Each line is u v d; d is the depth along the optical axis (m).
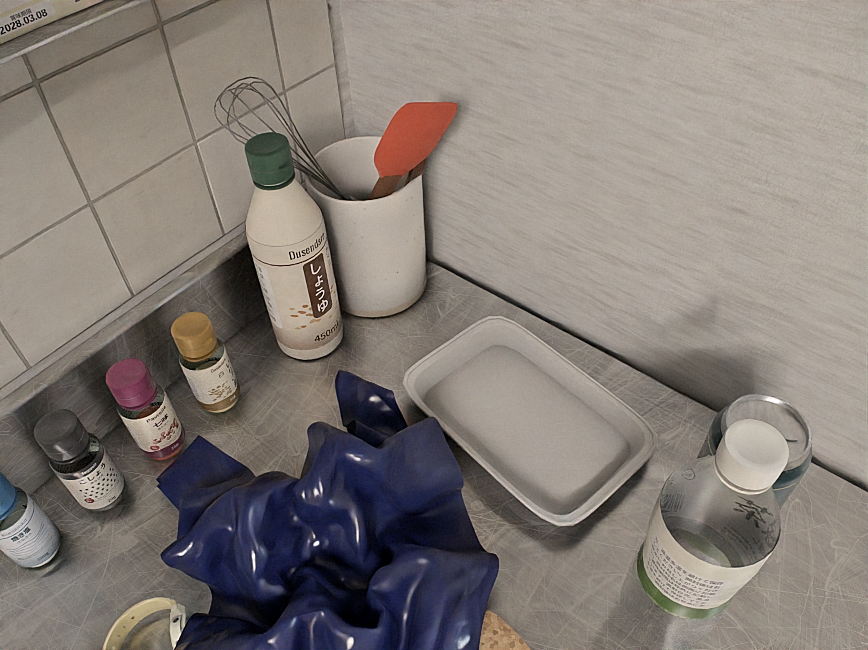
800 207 0.492
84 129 0.512
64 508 0.586
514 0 0.541
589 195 0.611
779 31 0.431
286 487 0.514
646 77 0.509
